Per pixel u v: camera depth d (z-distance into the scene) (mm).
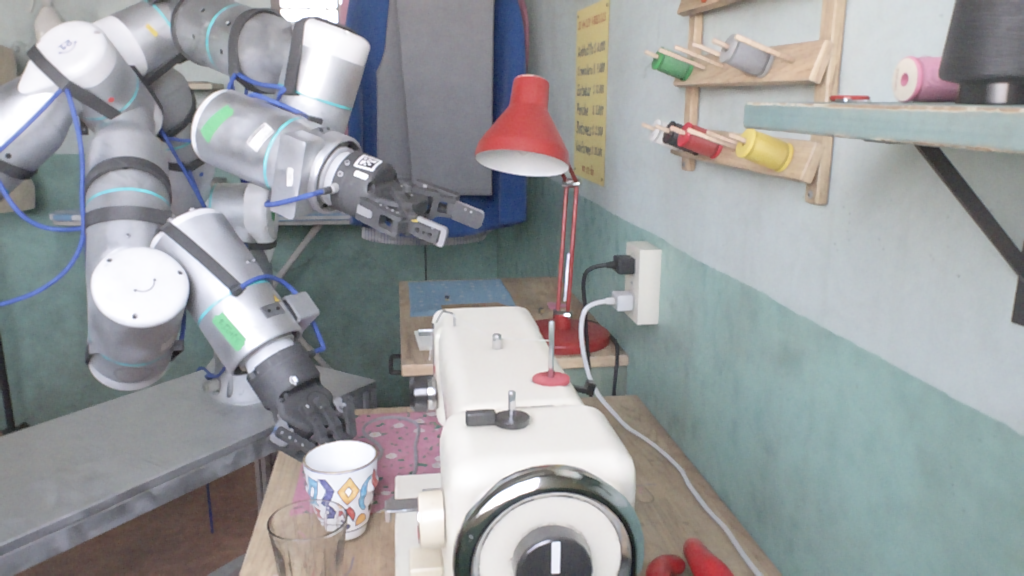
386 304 3058
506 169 1190
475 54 1879
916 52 578
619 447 477
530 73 2211
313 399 943
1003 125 313
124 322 858
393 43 1889
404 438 1121
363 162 914
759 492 859
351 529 853
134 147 1064
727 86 914
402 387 3146
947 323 556
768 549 843
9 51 2463
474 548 426
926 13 566
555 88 1882
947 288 554
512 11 1960
